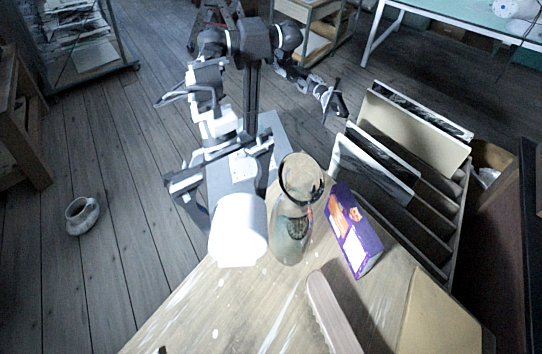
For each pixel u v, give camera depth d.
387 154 0.886
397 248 0.532
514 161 0.840
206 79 0.354
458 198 0.881
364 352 0.381
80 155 1.499
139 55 2.491
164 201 1.299
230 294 0.454
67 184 1.346
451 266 0.675
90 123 1.714
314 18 2.086
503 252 0.690
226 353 0.394
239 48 0.779
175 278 1.037
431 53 2.890
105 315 0.933
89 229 1.170
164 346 0.396
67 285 0.999
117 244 1.129
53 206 1.247
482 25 1.677
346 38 2.825
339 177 1.004
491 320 0.607
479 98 2.210
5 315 0.919
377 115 1.070
